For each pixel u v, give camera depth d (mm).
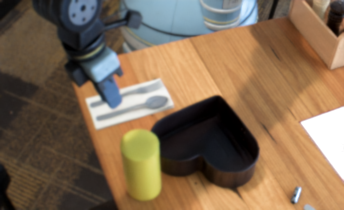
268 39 1460
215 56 1358
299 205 1089
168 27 1576
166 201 1012
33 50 2140
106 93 762
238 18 1641
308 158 1189
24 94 1952
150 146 918
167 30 1580
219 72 1319
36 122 1873
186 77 1277
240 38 1435
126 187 995
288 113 1275
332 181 1157
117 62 717
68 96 2014
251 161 1133
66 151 1822
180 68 1295
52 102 1967
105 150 1058
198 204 1028
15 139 1785
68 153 1819
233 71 1334
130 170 917
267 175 1126
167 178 1053
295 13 1508
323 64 1439
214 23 1594
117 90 780
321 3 1464
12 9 2289
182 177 1065
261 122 1233
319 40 1437
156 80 1240
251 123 1223
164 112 1179
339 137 1256
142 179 938
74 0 602
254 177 1113
